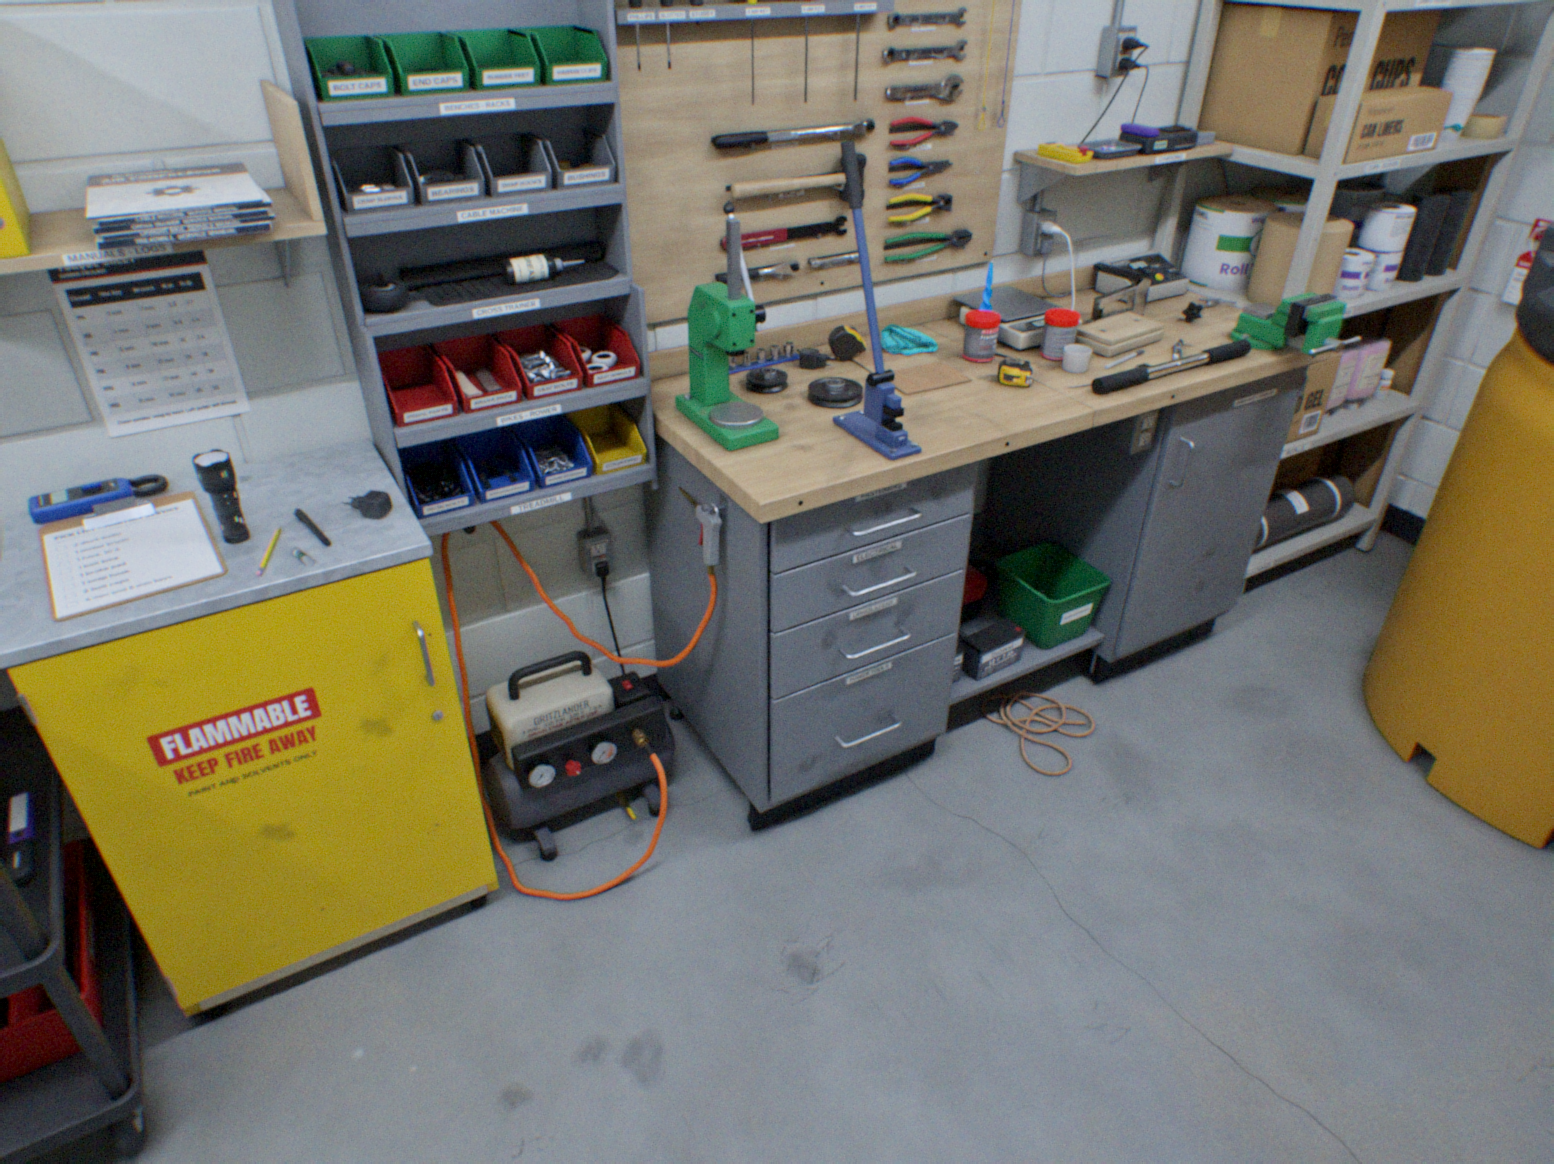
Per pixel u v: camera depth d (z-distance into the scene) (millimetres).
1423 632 2424
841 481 1812
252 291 1746
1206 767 2490
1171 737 2580
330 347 1853
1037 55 2333
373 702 1720
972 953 2044
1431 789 2431
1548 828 2242
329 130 1680
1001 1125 1755
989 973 2006
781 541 1853
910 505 1980
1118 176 2636
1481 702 2276
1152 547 2482
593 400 1934
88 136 1535
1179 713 2658
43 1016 1603
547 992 1967
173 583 1518
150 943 1720
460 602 2242
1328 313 2229
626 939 2069
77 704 1471
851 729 2218
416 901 1978
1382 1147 1726
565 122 1863
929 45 2162
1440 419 3186
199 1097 1791
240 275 1728
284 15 1498
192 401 1777
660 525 2270
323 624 1607
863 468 1850
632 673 2308
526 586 2307
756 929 2090
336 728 1707
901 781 2446
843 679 2125
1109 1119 1764
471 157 1719
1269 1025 1914
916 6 2104
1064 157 2324
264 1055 1857
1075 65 2401
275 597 1550
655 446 2163
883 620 2101
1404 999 1961
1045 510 2725
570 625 2203
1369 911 2133
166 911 1707
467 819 1946
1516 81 2772
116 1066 1580
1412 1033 1902
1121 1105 1785
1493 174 2716
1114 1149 1722
